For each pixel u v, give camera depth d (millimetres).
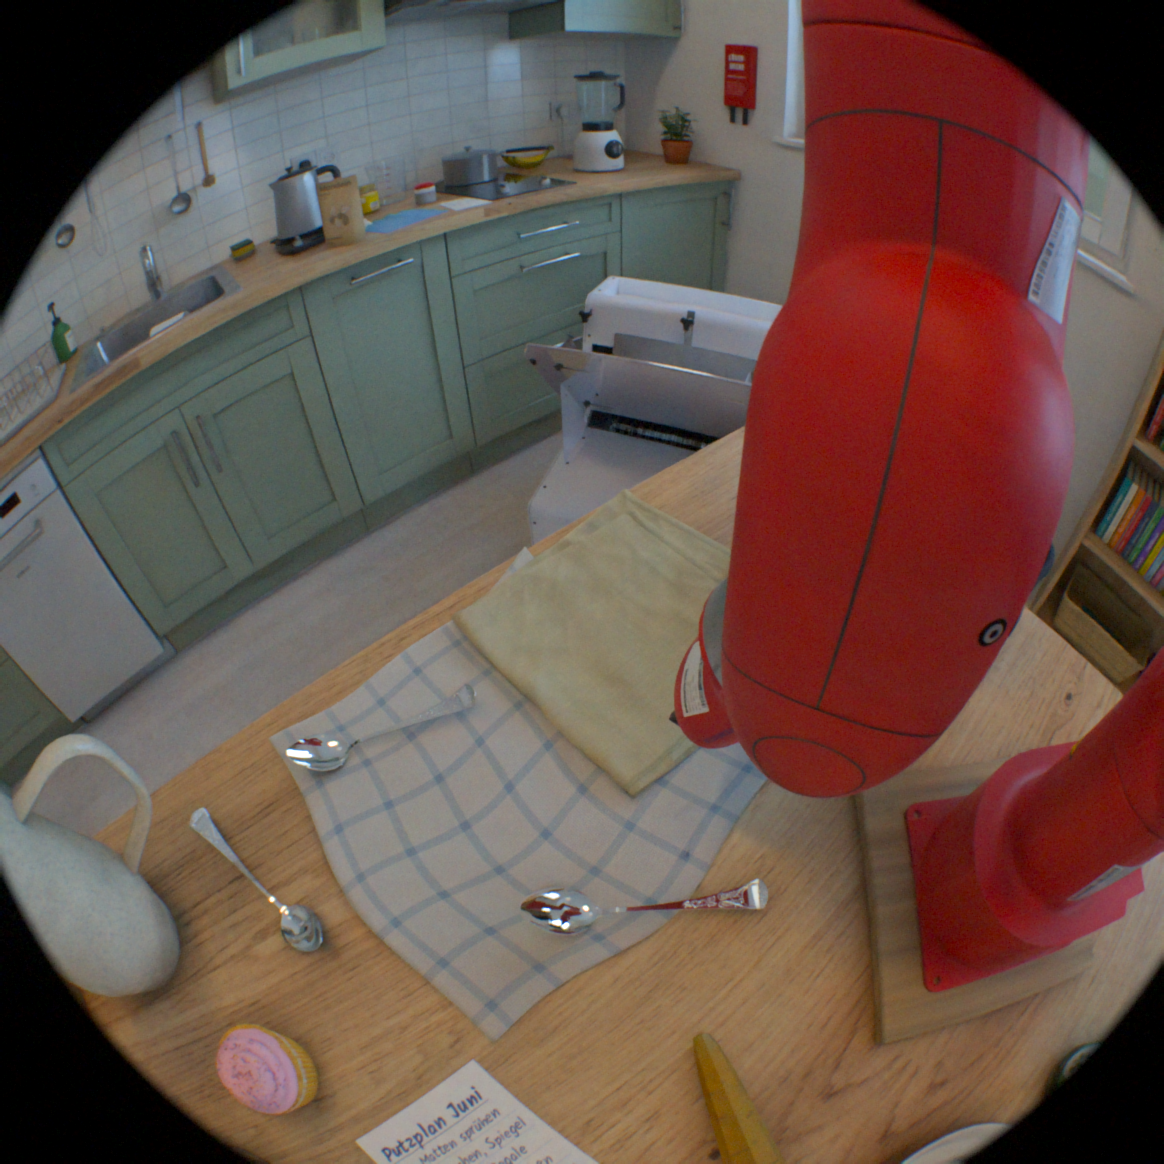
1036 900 217
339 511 1629
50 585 1005
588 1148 221
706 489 555
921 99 74
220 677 1475
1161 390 915
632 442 1572
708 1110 228
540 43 1465
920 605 112
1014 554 99
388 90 1307
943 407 88
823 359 101
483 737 395
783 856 340
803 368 106
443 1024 271
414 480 1838
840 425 101
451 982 288
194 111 924
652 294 1508
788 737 165
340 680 425
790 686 150
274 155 1230
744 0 1174
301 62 870
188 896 303
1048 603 1523
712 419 1325
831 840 344
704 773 377
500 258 1470
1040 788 233
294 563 1685
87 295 1055
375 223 1292
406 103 1383
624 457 1543
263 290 1054
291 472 1449
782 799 365
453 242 1345
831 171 106
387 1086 240
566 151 1896
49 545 960
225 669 1493
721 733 273
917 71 69
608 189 1481
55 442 869
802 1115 227
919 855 314
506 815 360
